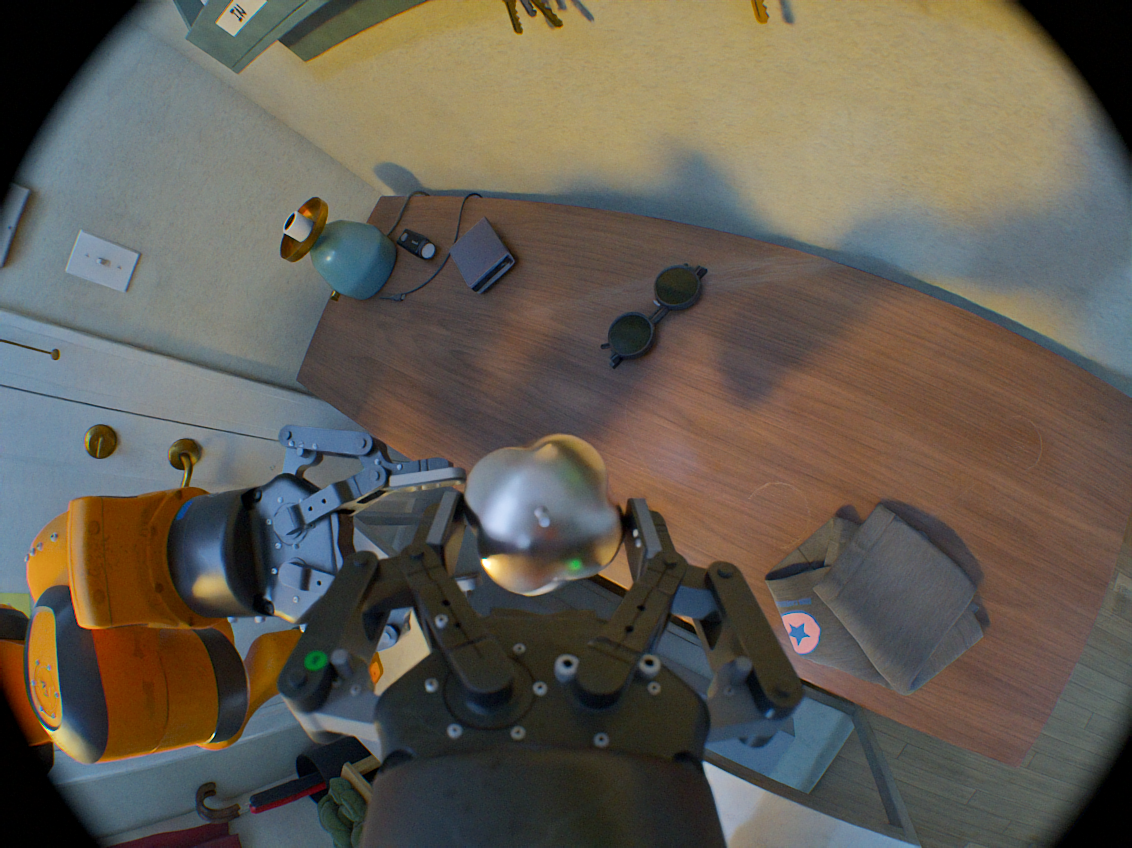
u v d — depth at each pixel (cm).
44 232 28.5
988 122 15.9
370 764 106.8
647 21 22.6
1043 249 21.3
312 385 70.1
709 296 43.3
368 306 66.4
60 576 14.5
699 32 22.0
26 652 11.0
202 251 53.1
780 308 40.1
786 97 24.5
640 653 10.0
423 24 28.1
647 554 15.0
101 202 34.7
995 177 19.3
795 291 39.6
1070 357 28.6
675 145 36.5
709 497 40.6
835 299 37.8
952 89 15.7
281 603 19.0
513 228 55.7
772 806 44.5
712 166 37.3
